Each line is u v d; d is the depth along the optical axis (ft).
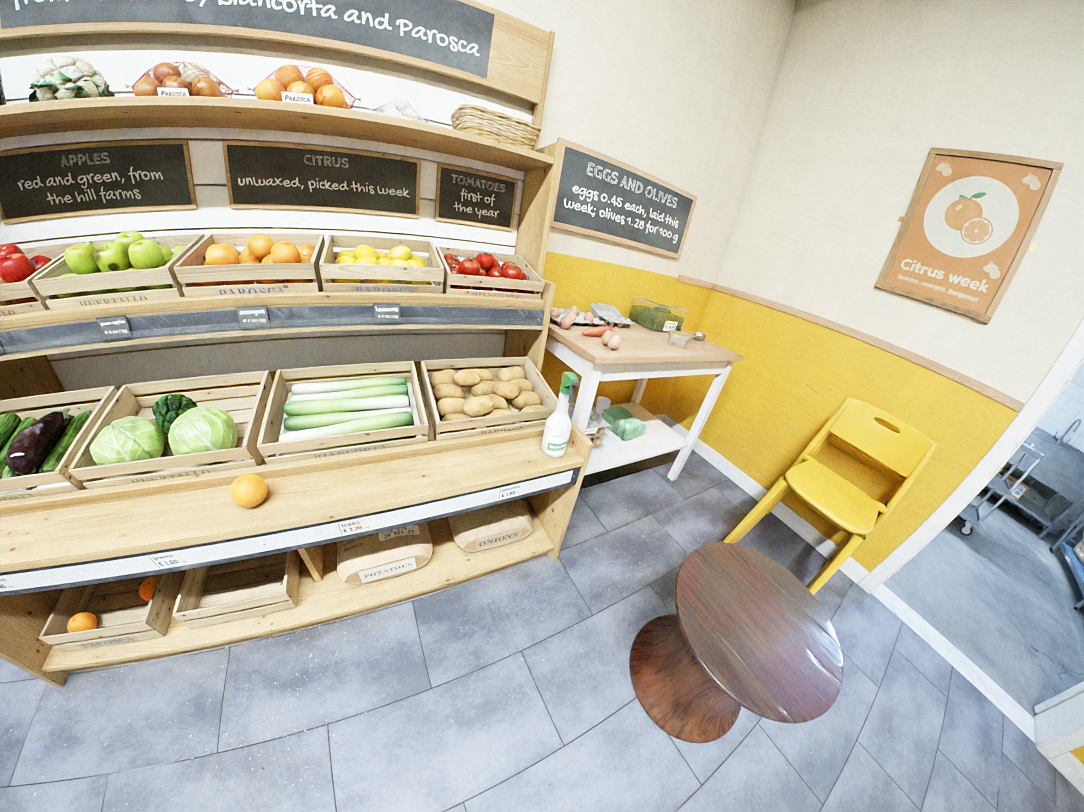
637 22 2.849
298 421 2.347
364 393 2.807
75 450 1.392
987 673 2.645
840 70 3.184
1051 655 2.655
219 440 1.858
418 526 3.347
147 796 1.159
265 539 1.836
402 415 2.572
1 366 1.381
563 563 4.029
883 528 3.854
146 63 1.330
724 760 2.207
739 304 5.716
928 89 2.374
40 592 1.479
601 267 4.692
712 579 2.479
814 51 3.371
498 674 2.748
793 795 1.894
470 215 3.381
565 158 3.479
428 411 3.032
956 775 1.712
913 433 3.119
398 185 2.877
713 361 4.221
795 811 1.778
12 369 1.486
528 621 3.280
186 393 2.195
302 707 2.108
